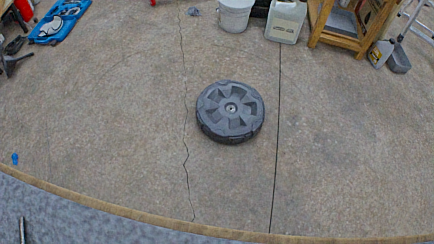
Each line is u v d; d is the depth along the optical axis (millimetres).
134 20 1437
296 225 894
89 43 1332
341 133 1105
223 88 1113
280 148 1056
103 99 1140
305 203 939
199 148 1042
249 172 999
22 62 1259
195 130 1082
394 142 1091
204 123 1022
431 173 1003
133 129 1070
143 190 940
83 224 106
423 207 912
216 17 1468
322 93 1216
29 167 941
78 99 1135
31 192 111
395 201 935
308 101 1186
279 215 914
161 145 1040
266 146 1059
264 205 933
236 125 1047
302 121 1128
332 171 1010
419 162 1036
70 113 1094
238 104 1086
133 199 919
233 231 117
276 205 934
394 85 1289
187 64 1264
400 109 1200
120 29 1394
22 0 1325
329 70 1300
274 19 1249
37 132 1032
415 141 1099
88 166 972
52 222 104
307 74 1273
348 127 1123
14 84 1172
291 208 928
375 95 1236
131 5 1520
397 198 942
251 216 910
